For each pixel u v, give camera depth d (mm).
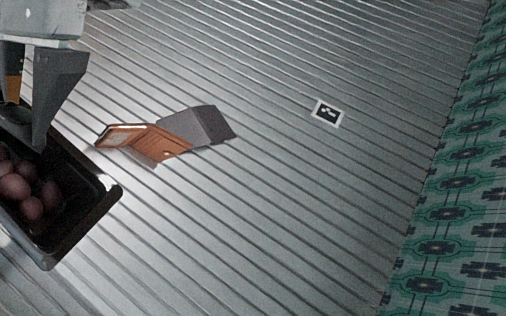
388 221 450
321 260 432
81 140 550
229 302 416
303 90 556
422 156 490
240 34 623
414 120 518
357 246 437
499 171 398
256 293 419
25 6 134
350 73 571
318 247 440
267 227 456
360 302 407
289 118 533
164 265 441
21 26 144
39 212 412
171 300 421
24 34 145
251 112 542
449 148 477
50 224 473
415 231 432
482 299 327
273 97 553
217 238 464
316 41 604
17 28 150
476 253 359
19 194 387
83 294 430
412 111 526
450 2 629
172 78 584
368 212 459
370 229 448
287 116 535
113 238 472
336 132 516
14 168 441
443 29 599
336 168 489
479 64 540
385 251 432
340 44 597
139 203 482
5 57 197
